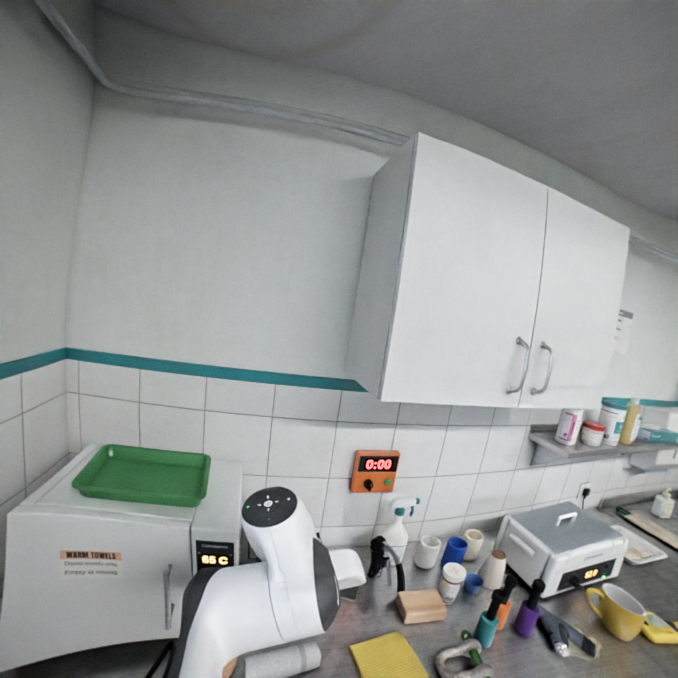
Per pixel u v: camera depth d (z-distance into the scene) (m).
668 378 1.473
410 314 0.692
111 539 0.534
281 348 0.951
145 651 0.586
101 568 0.536
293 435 0.987
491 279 0.729
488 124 0.988
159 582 0.569
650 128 0.818
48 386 0.714
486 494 1.213
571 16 0.575
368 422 1.039
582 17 0.575
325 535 1.066
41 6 0.494
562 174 1.108
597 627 0.782
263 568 0.321
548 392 0.824
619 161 0.987
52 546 0.508
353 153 0.916
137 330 0.846
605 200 1.183
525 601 0.757
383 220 0.806
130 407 0.860
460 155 0.669
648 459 1.373
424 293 0.693
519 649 0.697
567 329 0.812
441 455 1.125
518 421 1.194
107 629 0.556
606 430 1.128
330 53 0.774
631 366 1.367
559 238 0.766
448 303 0.710
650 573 1.011
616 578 0.965
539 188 0.732
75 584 0.528
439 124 0.963
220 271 0.881
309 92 0.856
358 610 0.793
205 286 0.877
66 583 0.524
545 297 0.777
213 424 0.926
